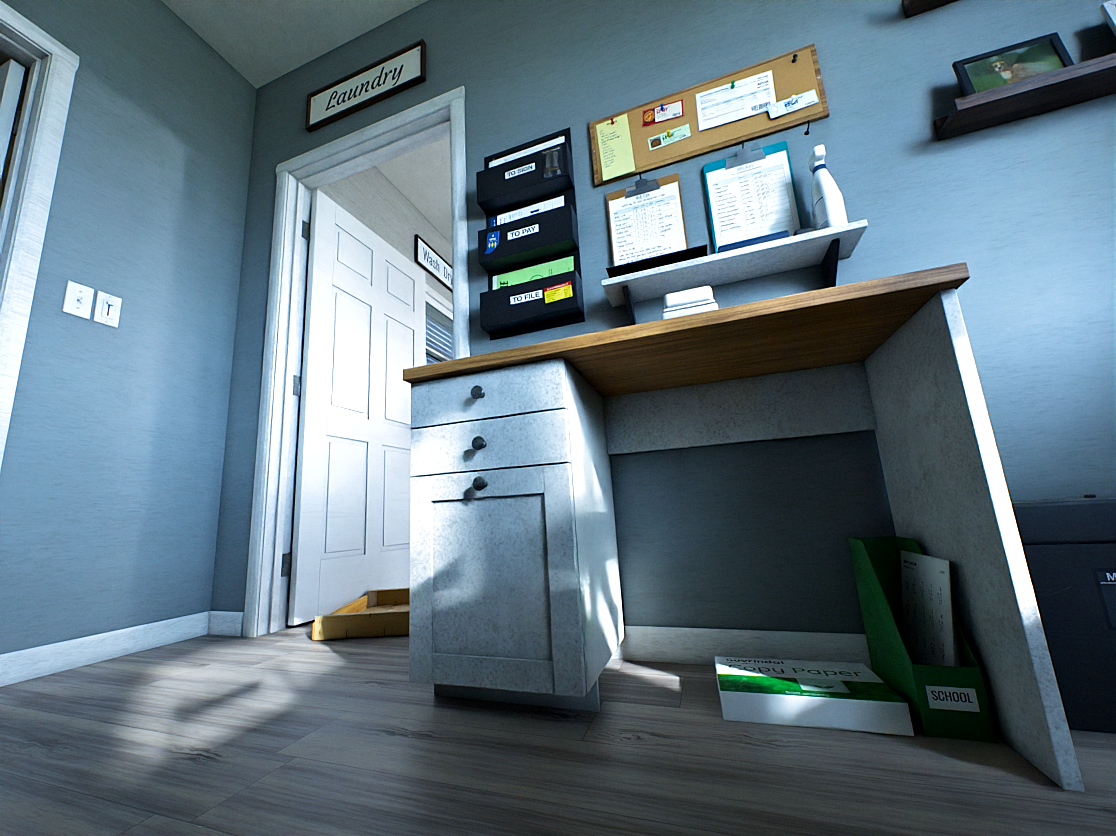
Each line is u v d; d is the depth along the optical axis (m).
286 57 2.160
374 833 0.581
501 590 0.924
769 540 1.146
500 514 0.953
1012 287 1.056
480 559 0.952
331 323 2.175
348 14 1.992
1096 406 0.969
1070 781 0.595
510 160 1.633
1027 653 0.635
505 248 1.497
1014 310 1.047
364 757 0.772
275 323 1.934
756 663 0.983
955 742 0.724
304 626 1.819
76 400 1.489
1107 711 0.729
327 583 1.961
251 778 0.725
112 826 0.622
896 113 1.209
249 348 1.985
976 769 0.650
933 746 0.716
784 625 1.103
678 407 1.238
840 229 1.072
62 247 1.501
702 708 0.893
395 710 0.959
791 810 0.584
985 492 0.685
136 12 1.806
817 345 0.974
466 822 0.593
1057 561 0.780
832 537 1.099
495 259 1.509
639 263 1.290
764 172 1.296
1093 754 0.672
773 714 0.815
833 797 0.605
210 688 1.152
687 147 1.392
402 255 2.761
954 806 0.576
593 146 1.516
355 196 2.627
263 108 2.255
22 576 1.326
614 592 1.162
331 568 1.990
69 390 1.475
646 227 1.397
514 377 0.989
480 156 1.700
